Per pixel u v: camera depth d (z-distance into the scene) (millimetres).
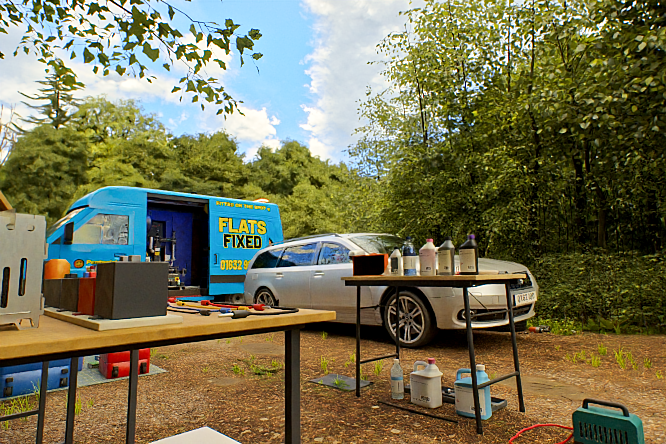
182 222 9765
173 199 8622
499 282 2619
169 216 9597
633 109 5803
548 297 6417
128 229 7931
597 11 6868
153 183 39191
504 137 8668
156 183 39304
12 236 692
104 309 724
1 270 677
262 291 6948
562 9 7393
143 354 3771
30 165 33444
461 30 9195
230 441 1514
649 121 6700
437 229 10280
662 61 6312
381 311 5122
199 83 6551
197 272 10656
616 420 1963
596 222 7888
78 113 42467
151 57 4571
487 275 2357
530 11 8895
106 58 6202
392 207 11985
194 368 3935
